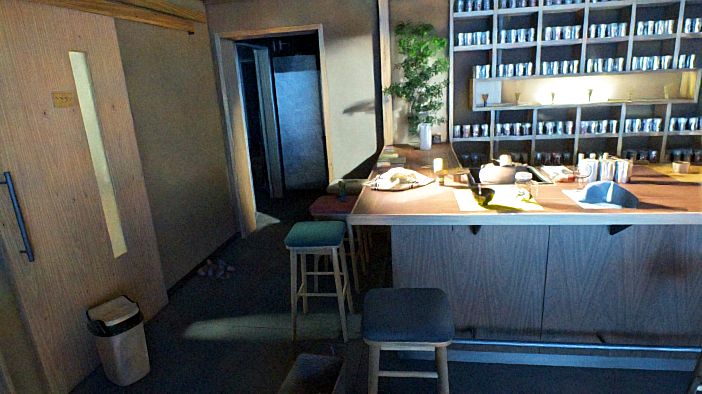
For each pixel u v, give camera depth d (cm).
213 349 249.2
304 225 256.0
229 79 397.7
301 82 536.9
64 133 216.9
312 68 529.6
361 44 359.4
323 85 374.1
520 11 328.4
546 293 205.3
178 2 330.1
